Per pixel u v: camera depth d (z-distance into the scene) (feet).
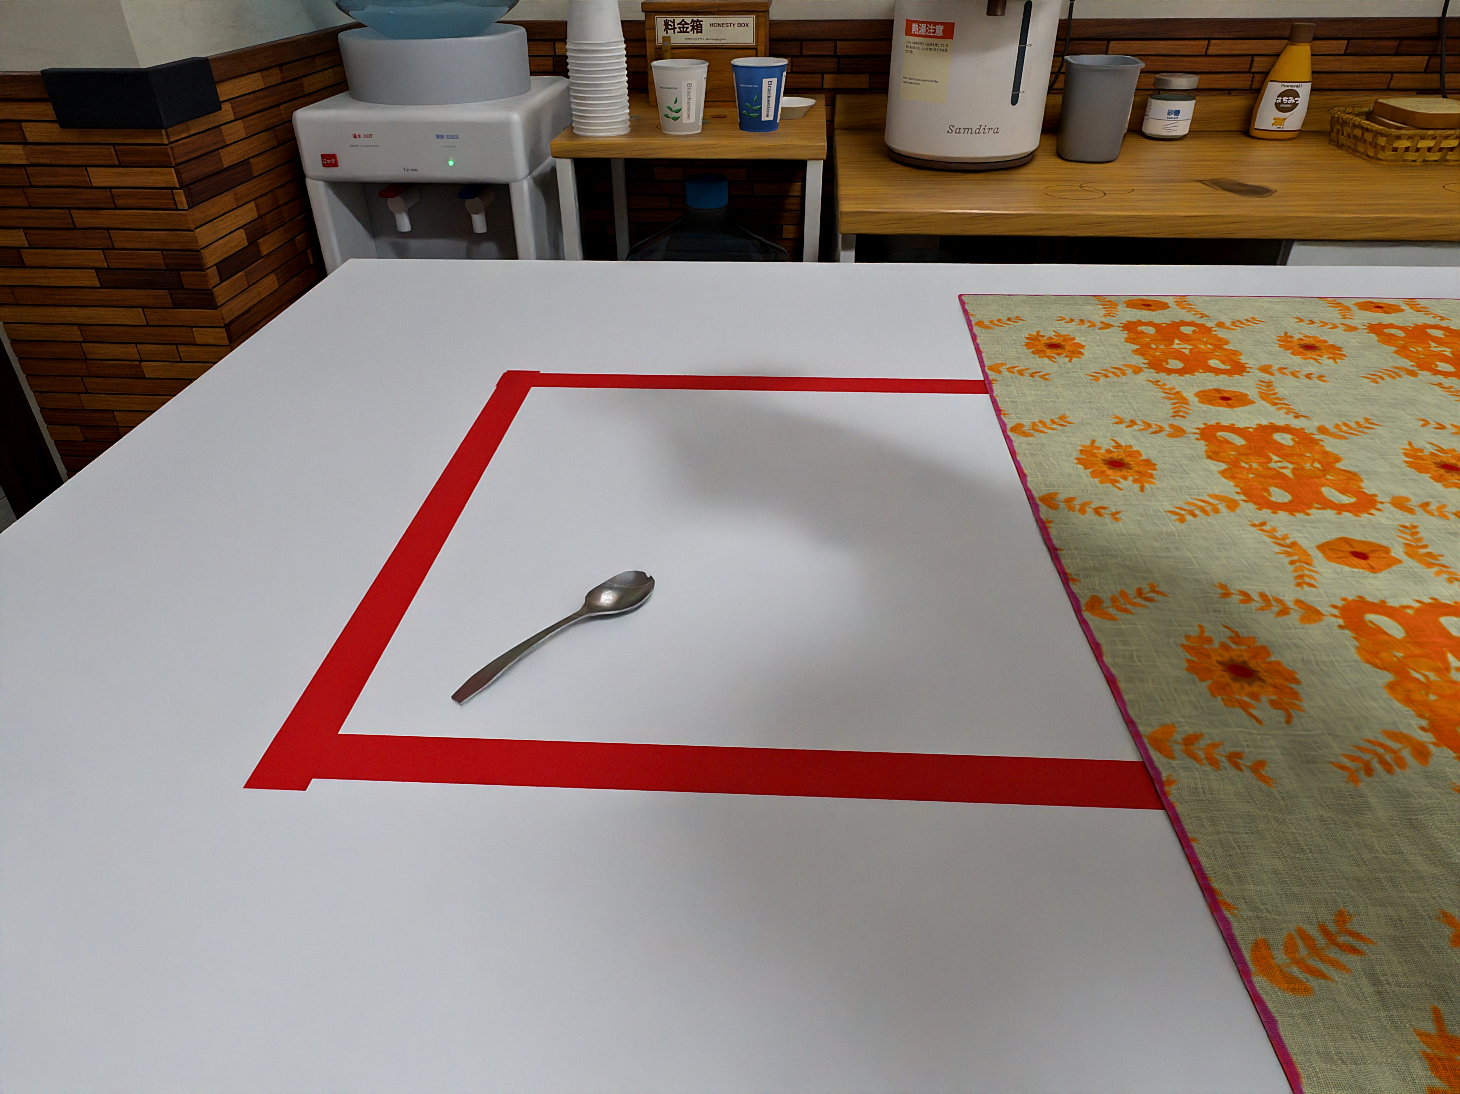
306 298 3.195
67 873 1.276
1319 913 1.204
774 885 1.249
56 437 4.283
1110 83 4.138
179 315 3.921
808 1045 1.073
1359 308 3.014
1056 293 3.171
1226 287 3.204
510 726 1.499
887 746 1.456
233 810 1.363
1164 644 1.647
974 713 1.514
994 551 1.896
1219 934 1.184
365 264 3.503
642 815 1.348
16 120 3.559
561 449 2.276
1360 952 1.159
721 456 2.239
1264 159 4.369
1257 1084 1.033
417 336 2.898
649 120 4.415
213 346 3.990
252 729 1.499
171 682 1.593
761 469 2.185
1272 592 1.769
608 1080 1.042
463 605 1.763
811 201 4.090
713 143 3.980
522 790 1.389
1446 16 4.683
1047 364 2.667
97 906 1.233
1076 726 1.488
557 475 2.170
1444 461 2.180
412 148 4.089
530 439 2.321
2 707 1.546
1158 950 1.167
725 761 1.432
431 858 1.290
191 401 2.520
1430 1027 1.081
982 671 1.597
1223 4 4.728
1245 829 1.314
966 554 1.889
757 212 5.419
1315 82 4.853
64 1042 1.084
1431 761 1.416
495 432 2.351
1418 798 1.357
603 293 3.212
